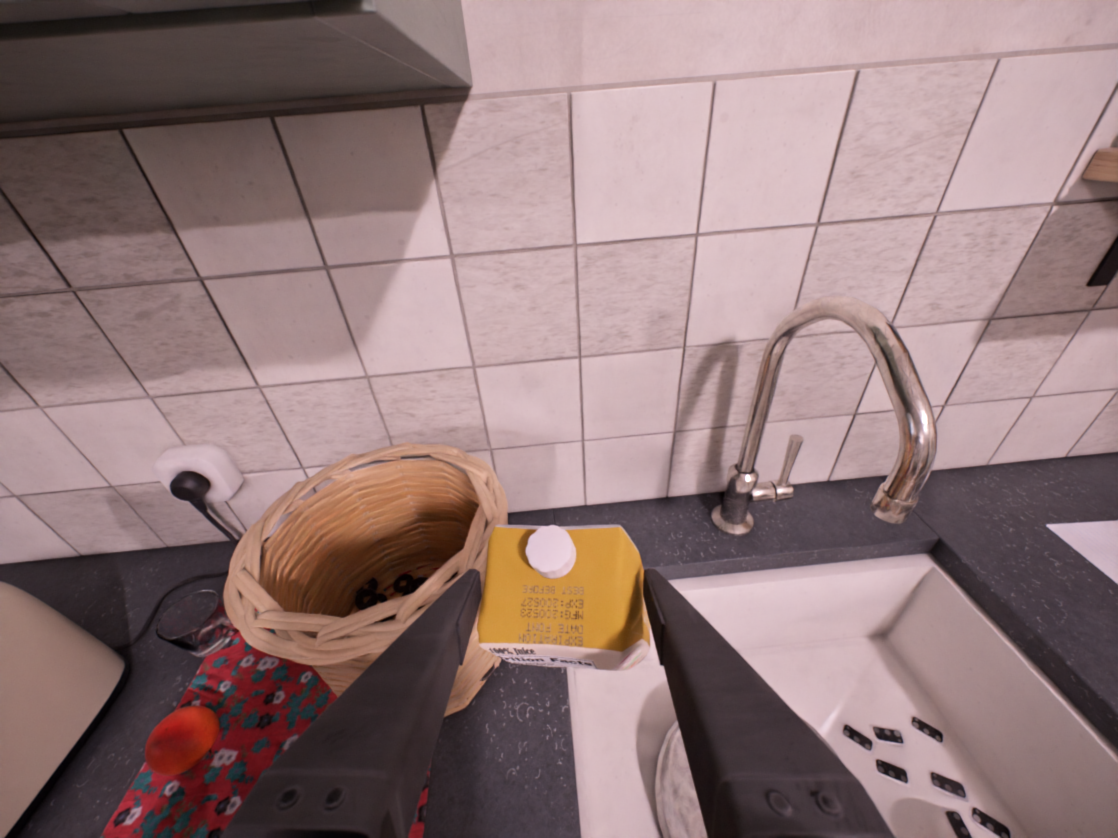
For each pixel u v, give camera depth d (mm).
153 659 530
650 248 469
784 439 642
